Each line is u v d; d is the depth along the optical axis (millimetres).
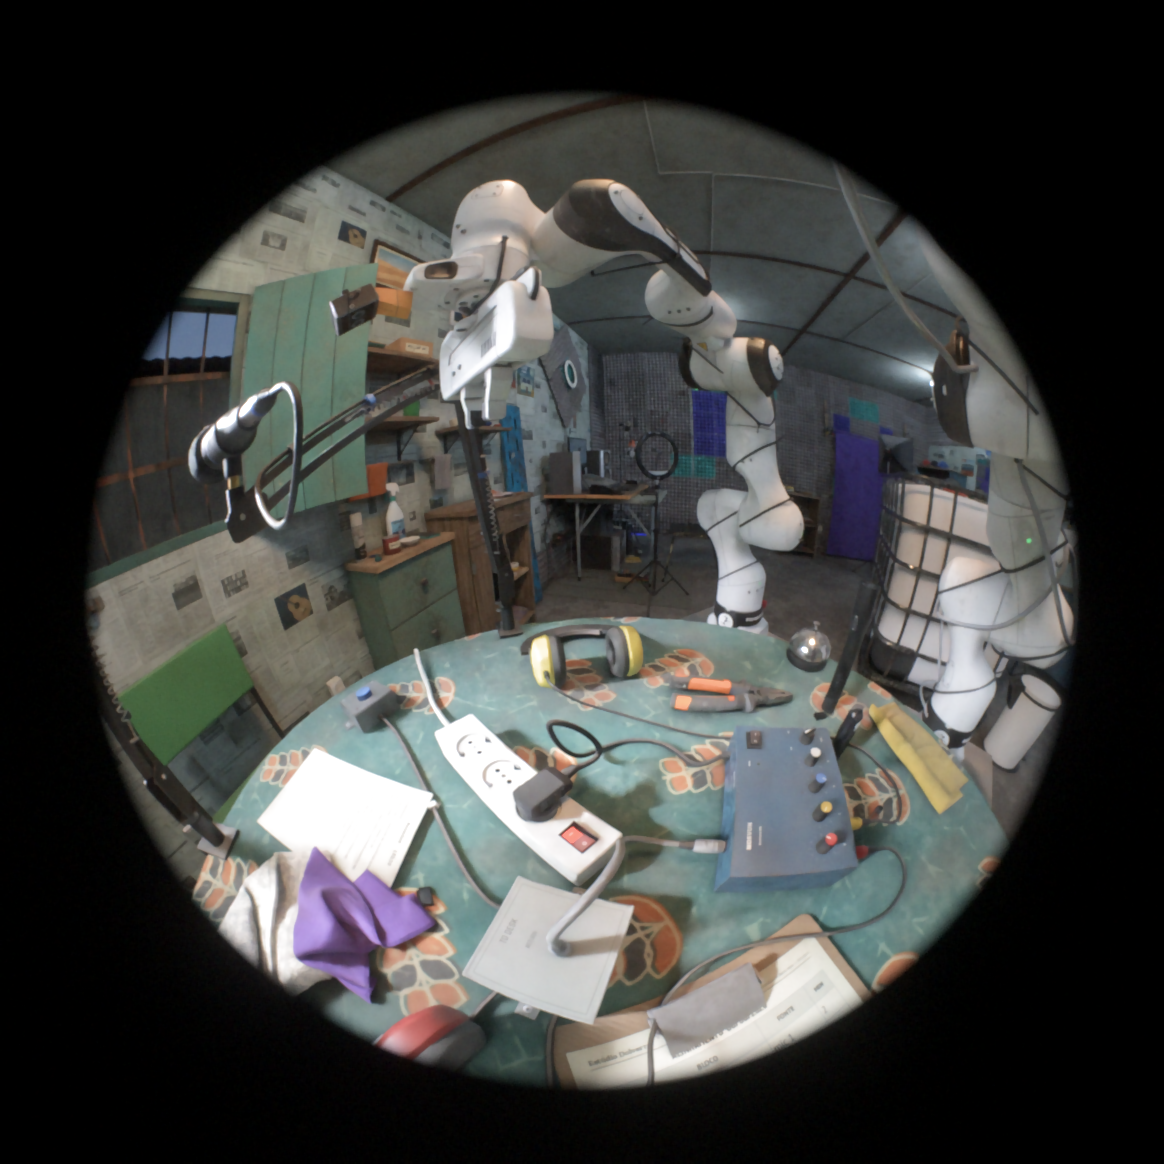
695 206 735
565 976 99
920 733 251
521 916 143
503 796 256
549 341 195
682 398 3719
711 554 3678
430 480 1484
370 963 90
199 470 132
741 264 1194
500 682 485
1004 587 165
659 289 320
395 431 1189
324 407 647
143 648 266
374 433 1077
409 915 141
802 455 3432
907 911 76
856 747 281
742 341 407
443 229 858
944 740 239
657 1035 58
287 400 564
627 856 226
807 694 403
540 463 2628
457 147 331
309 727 338
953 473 1877
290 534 794
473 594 1563
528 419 2323
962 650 233
